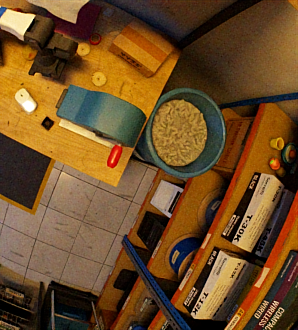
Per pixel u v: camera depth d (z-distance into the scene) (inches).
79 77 33.39
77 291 70.55
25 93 30.13
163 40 33.64
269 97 40.95
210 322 43.21
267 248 38.53
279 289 24.50
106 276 73.73
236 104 50.49
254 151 41.00
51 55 23.40
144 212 72.01
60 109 29.05
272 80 36.77
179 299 38.86
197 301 36.43
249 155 40.65
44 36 19.00
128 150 37.18
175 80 57.31
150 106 37.70
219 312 36.56
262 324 23.52
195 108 48.53
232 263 35.76
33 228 64.29
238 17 26.20
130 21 34.95
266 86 39.75
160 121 46.31
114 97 27.21
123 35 31.47
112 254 73.82
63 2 16.65
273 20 23.22
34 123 31.78
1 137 58.53
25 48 27.59
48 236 66.14
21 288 63.36
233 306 37.64
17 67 29.70
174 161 47.88
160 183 71.90
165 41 33.77
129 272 71.67
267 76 36.49
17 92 29.83
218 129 47.12
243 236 35.84
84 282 71.21
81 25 32.32
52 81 32.02
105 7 33.17
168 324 39.10
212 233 40.21
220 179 56.79
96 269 72.34
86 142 34.83
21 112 30.86
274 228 38.51
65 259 68.49
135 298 53.56
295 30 22.55
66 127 33.34
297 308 22.89
